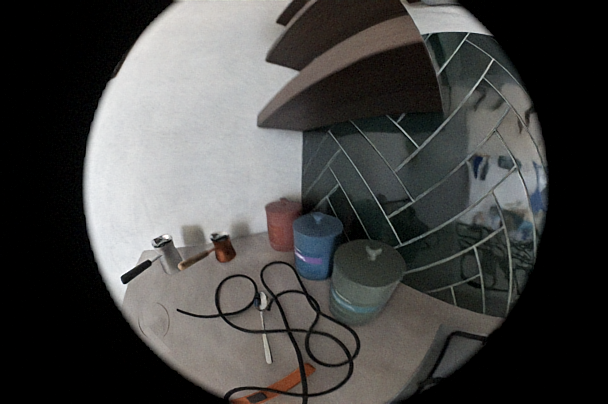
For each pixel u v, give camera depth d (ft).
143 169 0.532
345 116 0.845
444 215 0.502
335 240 0.761
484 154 0.293
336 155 1.109
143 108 0.384
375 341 0.328
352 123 0.938
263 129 1.219
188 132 0.783
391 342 0.294
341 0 0.277
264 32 0.848
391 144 0.724
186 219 0.878
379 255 0.532
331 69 0.353
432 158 0.538
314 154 1.353
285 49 0.841
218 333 0.287
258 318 0.464
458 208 0.436
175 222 0.802
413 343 0.235
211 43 0.578
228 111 0.968
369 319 0.432
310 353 0.290
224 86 0.867
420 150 0.587
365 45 0.234
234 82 0.912
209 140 0.926
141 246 0.495
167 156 0.693
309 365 0.208
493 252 0.218
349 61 0.292
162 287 0.346
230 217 1.164
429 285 0.518
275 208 1.091
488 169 0.284
